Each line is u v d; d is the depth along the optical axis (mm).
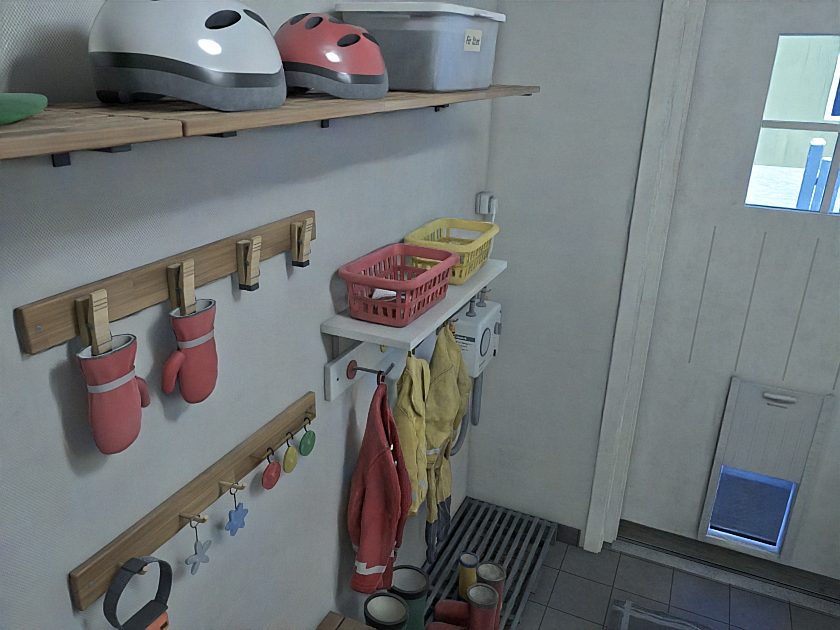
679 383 2409
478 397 2442
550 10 2089
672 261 2285
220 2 731
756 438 2340
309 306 1405
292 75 972
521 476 2684
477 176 2253
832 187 2033
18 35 741
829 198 2045
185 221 1028
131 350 879
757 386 2282
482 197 2258
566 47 2104
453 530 2713
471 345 2186
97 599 995
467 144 2111
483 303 2305
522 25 2137
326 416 1558
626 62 2046
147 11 678
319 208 1374
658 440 2512
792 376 2242
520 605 2245
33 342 804
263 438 1300
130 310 935
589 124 2148
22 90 756
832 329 2146
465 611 2116
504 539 2552
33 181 787
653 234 2247
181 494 1107
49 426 866
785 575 2472
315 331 1445
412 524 2256
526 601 2272
